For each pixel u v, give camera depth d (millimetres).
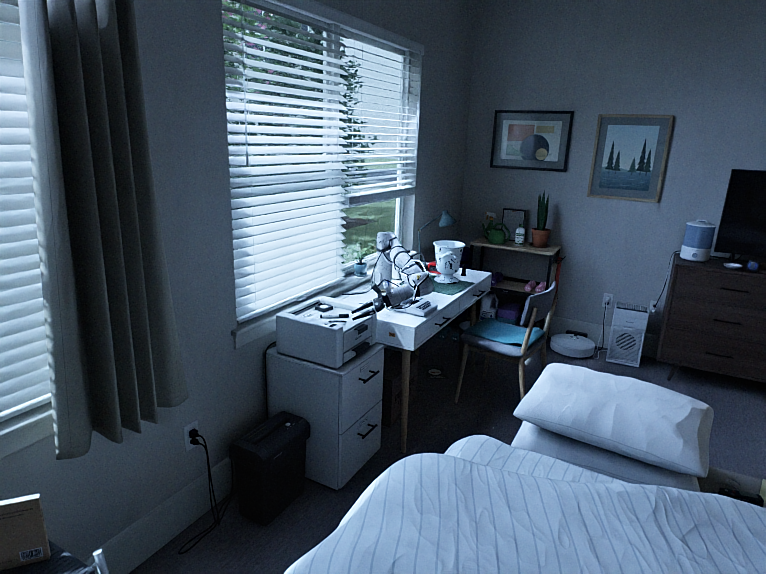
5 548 1345
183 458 2106
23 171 1422
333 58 2624
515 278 4453
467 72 4167
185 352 2023
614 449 1721
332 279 2890
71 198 1446
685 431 1684
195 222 1961
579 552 1177
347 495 2396
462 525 1246
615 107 3814
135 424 1661
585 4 3755
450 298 2925
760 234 3417
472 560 1137
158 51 1707
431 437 2883
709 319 3428
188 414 2090
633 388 1897
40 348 1543
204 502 2238
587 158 3984
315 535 2151
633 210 3914
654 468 1729
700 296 3422
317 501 2350
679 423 1711
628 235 3971
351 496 2390
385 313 2640
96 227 1426
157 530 2027
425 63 3469
